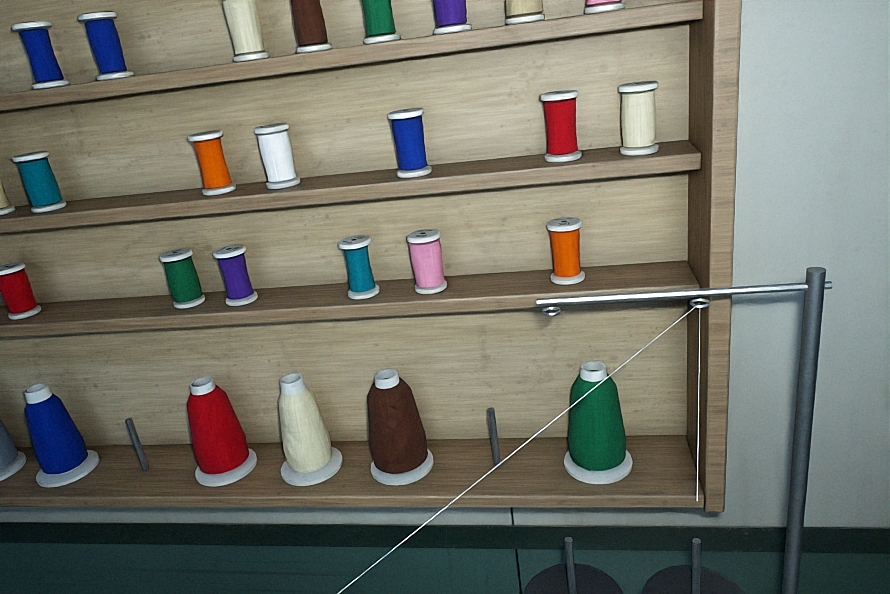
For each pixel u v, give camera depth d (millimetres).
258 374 737
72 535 897
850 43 538
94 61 627
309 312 624
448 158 611
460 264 650
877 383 645
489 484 648
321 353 714
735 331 647
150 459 768
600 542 767
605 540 765
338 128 616
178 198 618
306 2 537
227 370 741
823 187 584
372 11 528
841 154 571
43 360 775
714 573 606
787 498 709
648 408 679
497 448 665
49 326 677
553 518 767
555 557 788
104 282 721
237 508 836
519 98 582
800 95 559
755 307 635
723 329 532
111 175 670
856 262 604
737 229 609
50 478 746
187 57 612
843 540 716
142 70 624
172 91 627
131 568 908
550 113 540
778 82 557
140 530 874
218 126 633
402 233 647
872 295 613
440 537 800
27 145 672
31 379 789
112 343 751
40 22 577
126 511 868
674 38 545
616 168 530
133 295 722
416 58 582
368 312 615
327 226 656
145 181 667
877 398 651
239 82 614
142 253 700
